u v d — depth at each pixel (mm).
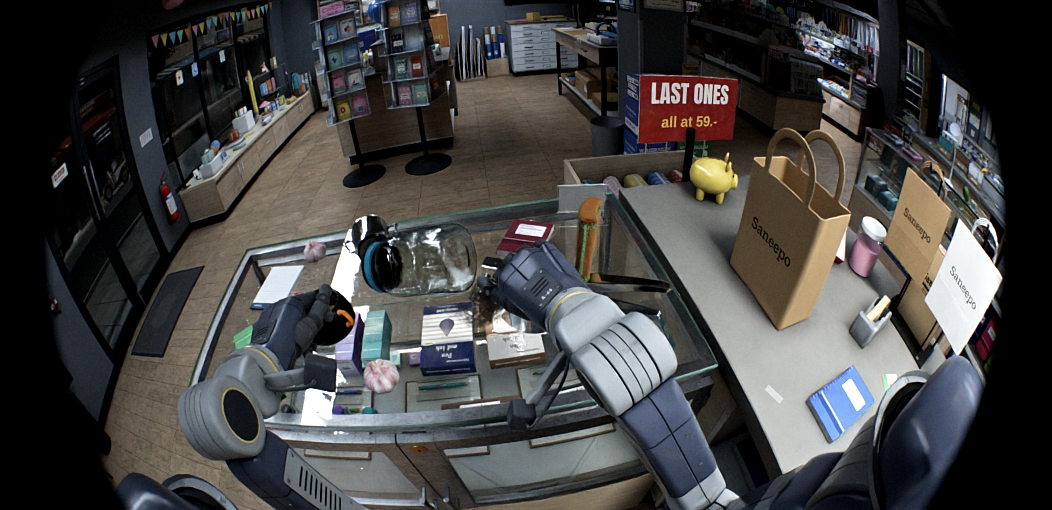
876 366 462
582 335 335
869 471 97
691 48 4882
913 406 89
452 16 5708
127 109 1602
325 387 245
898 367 433
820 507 130
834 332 561
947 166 1421
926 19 2173
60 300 699
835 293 641
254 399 230
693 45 4826
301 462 251
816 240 479
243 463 197
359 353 900
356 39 2589
